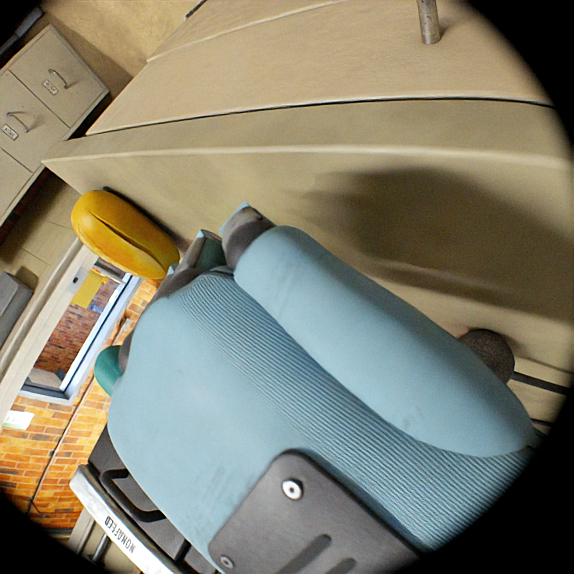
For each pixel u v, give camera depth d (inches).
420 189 4.31
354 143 4.27
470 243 4.80
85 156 9.25
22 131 51.80
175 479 2.16
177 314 2.28
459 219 4.45
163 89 10.43
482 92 4.29
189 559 8.19
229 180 6.61
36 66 50.30
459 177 3.76
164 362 2.29
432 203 4.44
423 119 3.93
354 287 2.01
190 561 8.15
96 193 10.44
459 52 4.93
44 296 48.55
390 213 5.14
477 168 3.49
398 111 4.20
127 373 2.64
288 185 5.78
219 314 2.18
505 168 3.27
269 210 7.02
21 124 51.31
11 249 66.05
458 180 3.81
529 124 3.15
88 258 53.79
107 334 103.21
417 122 3.95
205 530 1.98
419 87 4.92
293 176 5.46
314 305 1.97
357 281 2.06
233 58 9.07
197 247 3.60
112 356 4.73
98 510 9.89
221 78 8.63
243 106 7.18
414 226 5.15
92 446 106.15
